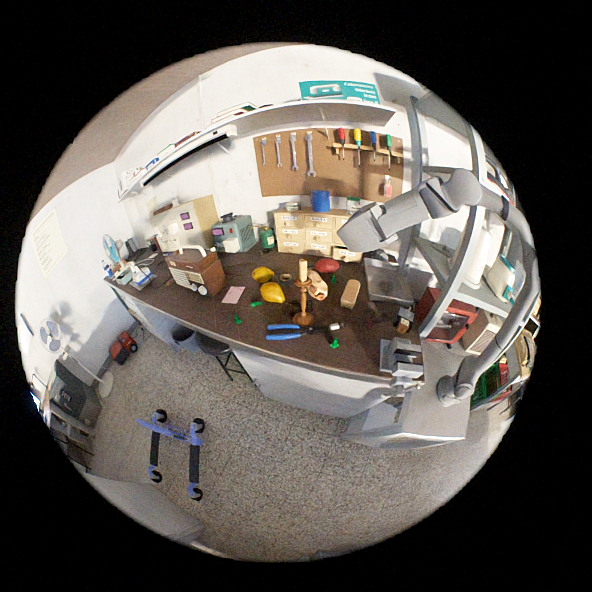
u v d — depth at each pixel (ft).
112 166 2.235
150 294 2.215
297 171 1.988
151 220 3.019
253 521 1.007
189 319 1.688
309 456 2.372
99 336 3.814
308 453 2.430
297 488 1.783
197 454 2.190
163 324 4.101
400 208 0.672
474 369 0.522
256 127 1.483
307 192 2.195
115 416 2.608
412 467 1.348
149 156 2.153
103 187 2.421
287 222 2.115
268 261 2.402
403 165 1.243
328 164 1.747
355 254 2.031
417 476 1.042
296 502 1.478
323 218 1.953
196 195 2.867
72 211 1.495
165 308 1.888
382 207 0.791
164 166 1.846
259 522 0.989
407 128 0.738
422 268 2.192
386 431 1.062
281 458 2.401
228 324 1.581
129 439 2.176
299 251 2.457
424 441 0.919
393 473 1.467
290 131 1.498
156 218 2.917
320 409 2.541
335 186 1.963
